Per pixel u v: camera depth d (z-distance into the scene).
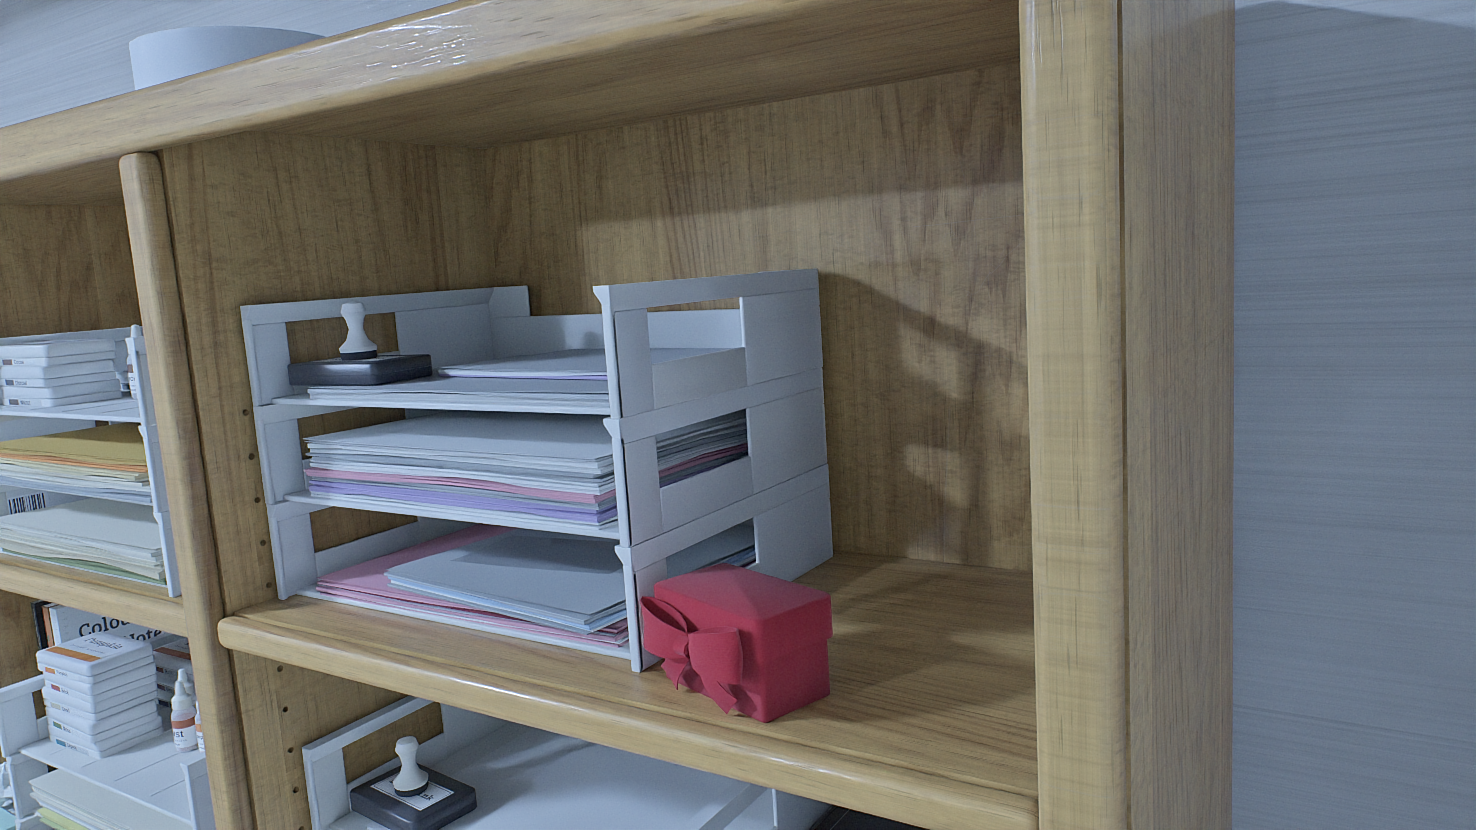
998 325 0.685
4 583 0.883
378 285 0.820
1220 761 0.606
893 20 0.512
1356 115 0.581
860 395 0.749
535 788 0.803
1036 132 0.351
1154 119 0.400
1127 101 0.359
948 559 0.731
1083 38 0.338
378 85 0.528
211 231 0.703
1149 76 0.390
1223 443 0.587
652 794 0.782
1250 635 0.654
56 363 0.900
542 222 0.888
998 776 0.430
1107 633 0.366
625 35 0.442
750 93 0.704
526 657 0.599
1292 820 0.657
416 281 0.852
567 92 0.655
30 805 0.994
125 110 0.657
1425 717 0.608
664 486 0.638
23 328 1.136
